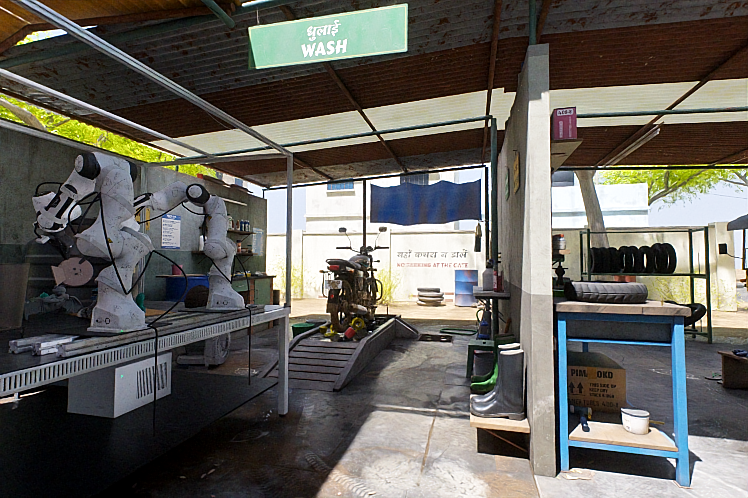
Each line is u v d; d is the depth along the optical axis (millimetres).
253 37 2157
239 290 5333
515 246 2684
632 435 1983
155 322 1662
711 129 4302
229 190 5917
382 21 1975
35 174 3304
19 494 1378
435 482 1867
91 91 3209
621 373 2274
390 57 2900
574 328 2031
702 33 2601
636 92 3486
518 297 2530
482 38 2728
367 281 5454
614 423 2129
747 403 2948
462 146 5248
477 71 3187
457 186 6229
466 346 4867
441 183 6256
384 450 2180
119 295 1512
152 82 3124
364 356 3871
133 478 1896
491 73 3130
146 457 1632
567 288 2183
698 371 3803
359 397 3028
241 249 6088
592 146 5124
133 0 2191
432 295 9292
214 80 3107
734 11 2365
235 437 2338
